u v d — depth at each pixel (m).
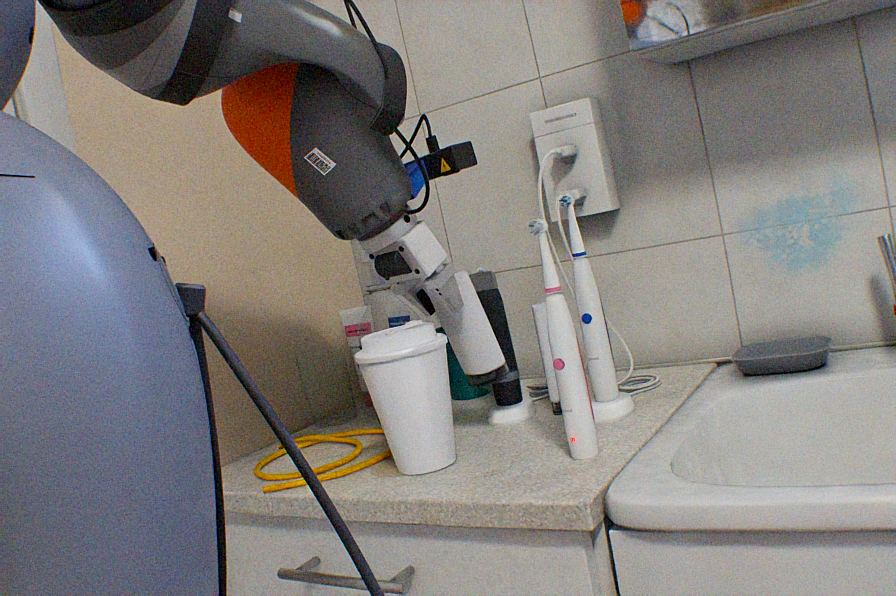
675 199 0.977
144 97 0.977
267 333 1.106
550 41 1.025
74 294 0.190
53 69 0.857
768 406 0.834
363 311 1.181
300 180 0.741
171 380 0.216
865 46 0.818
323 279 1.215
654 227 1.000
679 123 0.955
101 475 0.188
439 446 0.795
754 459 0.832
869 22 0.810
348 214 0.755
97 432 0.189
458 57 1.105
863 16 0.812
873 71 0.819
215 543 0.244
